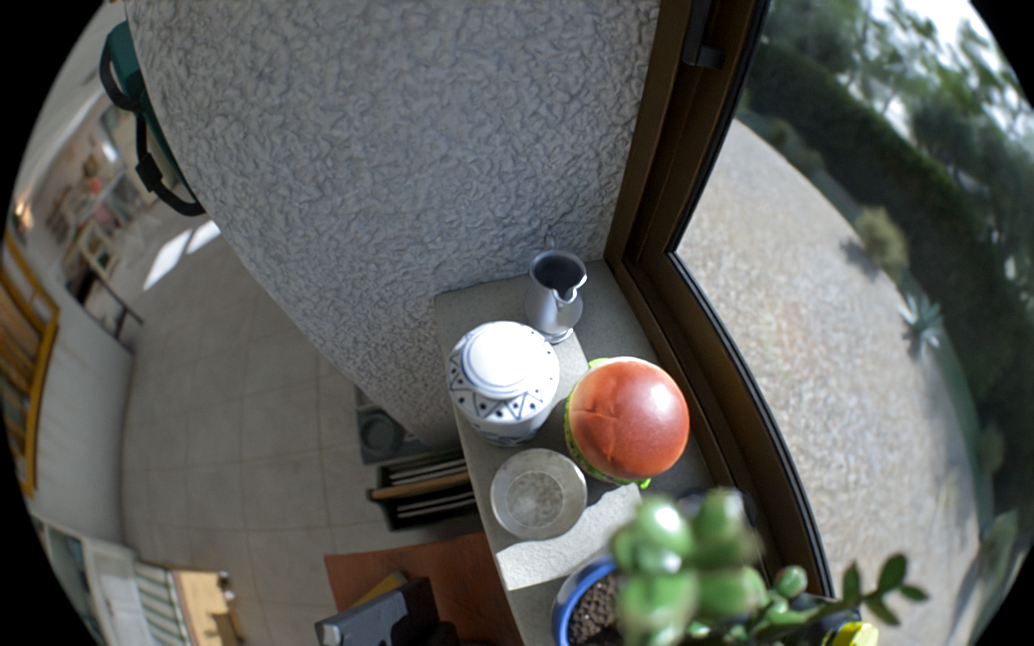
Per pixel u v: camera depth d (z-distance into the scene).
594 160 0.333
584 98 0.265
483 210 0.351
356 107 0.208
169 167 2.304
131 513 0.665
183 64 0.089
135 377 1.140
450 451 0.950
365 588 0.451
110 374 0.907
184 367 1.248
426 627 0.329
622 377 0.279
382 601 0.262
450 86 0.223
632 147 0.322
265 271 0.298
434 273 0.408
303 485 1.051
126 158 1.524
